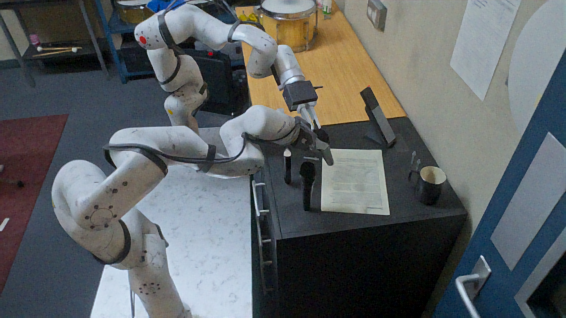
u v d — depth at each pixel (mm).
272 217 1265
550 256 717
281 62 1245
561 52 830
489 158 1151
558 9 824
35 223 2415
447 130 1365
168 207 1504
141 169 742
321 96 1733
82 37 3672
